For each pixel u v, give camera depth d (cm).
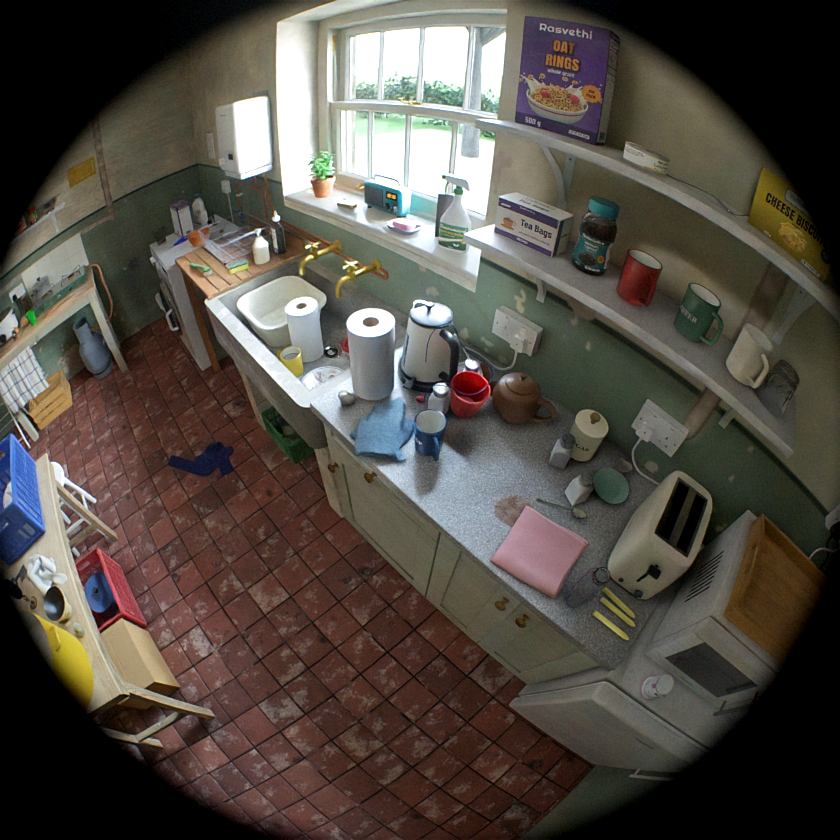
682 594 78.9
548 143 56.5
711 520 92.5
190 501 189.6
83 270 196.8
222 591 160.0
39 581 73.9
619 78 50.4
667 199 62.3
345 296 166.0
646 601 78.9
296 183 170.8
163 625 143.1
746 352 53.9
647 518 74.7
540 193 85.3
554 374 115.9
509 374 109.2
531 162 81.3
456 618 140.6
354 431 108.6
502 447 108.1
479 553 88.4
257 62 120.2
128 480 193.0
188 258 184.8
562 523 93.6
